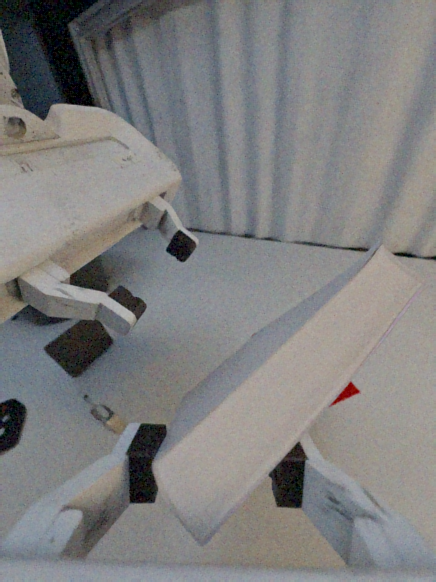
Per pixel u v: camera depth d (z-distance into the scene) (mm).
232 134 647
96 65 722
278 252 693
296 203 665
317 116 529
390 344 374
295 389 70
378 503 52
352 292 86
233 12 499
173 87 658
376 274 90
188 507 56
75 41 677
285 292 525
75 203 106
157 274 673
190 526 56
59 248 93
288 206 676
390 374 331
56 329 517
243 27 507
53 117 124
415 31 388
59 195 103
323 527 61
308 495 65
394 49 407
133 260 777
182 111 684
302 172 612
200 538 55
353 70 453
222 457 61
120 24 633
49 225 92
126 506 67
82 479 57
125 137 161
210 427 64
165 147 791
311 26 446
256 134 616
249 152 662
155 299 567
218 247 778
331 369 73
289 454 68
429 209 523
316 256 644
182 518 56
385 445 261
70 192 108
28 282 83
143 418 324
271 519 223
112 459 65
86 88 1555
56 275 90
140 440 73
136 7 561
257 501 236
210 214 862
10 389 393
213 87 609
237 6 491
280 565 198
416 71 419
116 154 146
